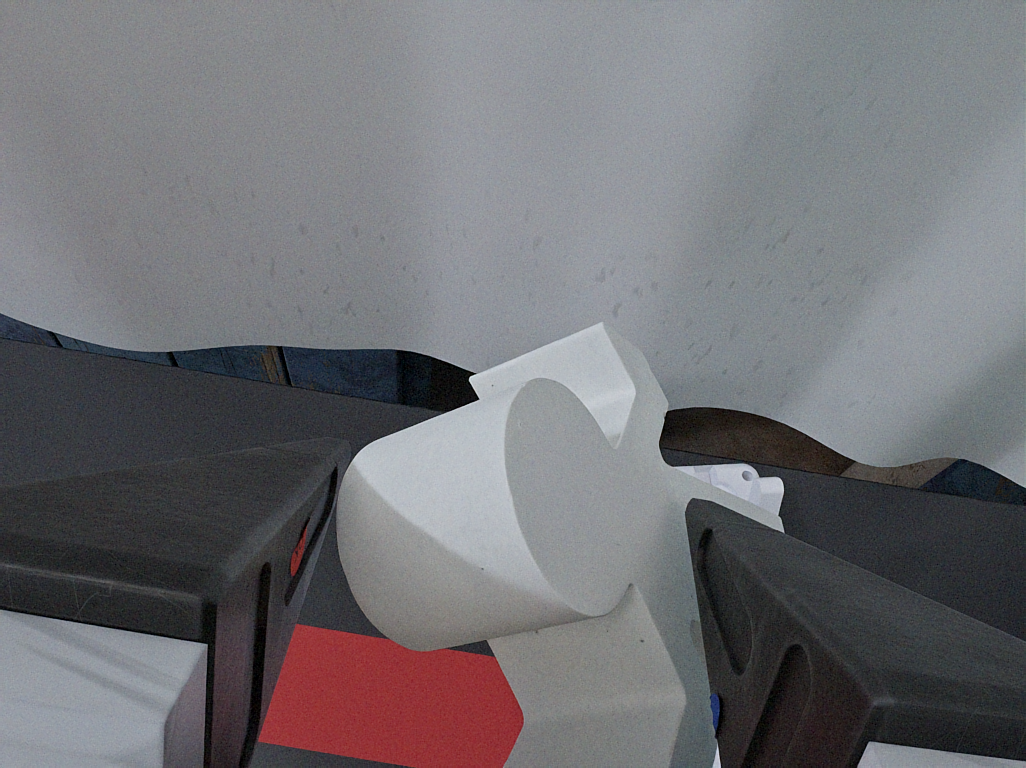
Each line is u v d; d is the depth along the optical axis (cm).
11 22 18.9
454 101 21.3
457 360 32.6
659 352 28.4
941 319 25.4
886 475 102.8
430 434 10.1
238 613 6.6
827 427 32.2
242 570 6.5
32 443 29.1
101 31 19.5
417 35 19.9
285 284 28.9
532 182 22.9
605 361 13.1
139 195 24.4
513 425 9.4
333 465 10.5
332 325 31.2
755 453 116.9
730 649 9.5
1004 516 32.4
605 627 11.1
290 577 9.1
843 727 6.5
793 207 22.6
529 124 21.2
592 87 19.7
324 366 82.6
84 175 23.4
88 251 26.3
